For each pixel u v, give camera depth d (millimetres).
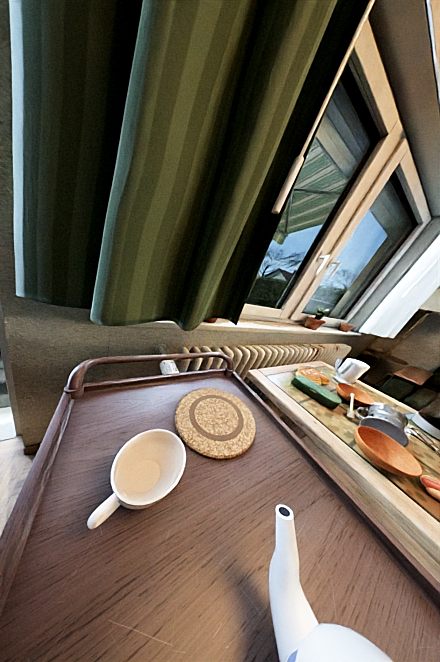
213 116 257
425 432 549
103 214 288
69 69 191
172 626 138
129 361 404
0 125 277
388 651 149
